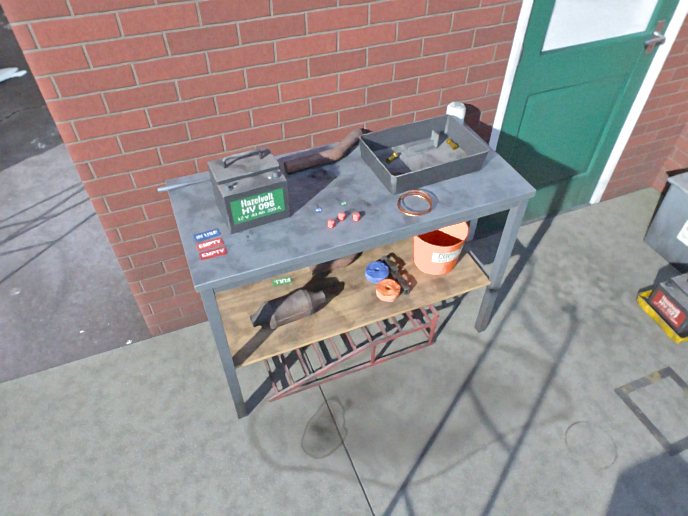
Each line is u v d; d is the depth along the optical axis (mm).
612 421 2158
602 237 2932
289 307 1988
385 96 2020
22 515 1879
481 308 2366
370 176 1900
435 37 1930
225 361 1840
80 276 2681
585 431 2125
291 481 1971
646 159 3033
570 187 2954
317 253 1630
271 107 1861
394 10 1794
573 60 2302
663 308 2491
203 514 1886
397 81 1995
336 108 1970
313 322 2063
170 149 1819
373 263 2242
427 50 1954
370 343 2198
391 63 1931
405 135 2012
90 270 2711
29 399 2196
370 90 1975
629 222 3024
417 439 2091
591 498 1942
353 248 1699
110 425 2119
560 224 3005
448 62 2028
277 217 1712
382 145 1994
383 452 2052
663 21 2348
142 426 2117
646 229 2983
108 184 1818
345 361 2343
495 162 1970
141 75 1614
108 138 1708
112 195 1853
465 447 2071
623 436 2113
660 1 2275
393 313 2100
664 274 2740
